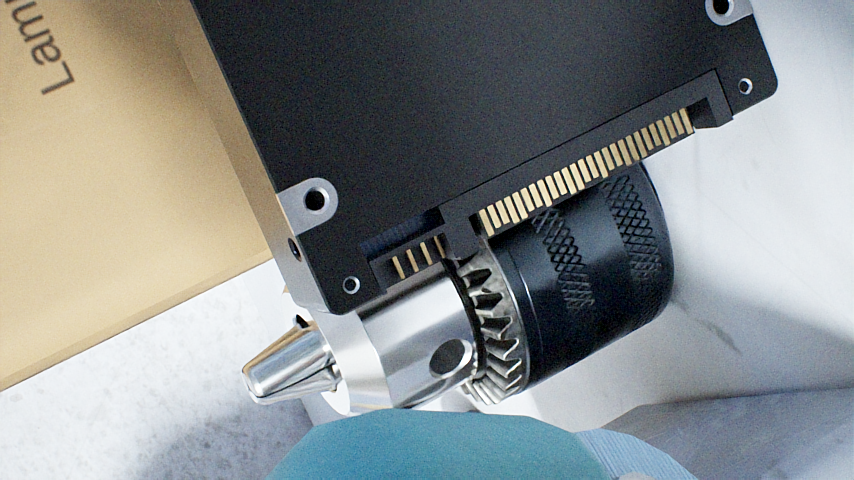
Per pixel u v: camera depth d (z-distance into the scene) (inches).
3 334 10.08
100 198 10.48
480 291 9.37
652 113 7.96
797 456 7.86
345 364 9.43
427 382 9.61
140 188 10.56
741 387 10.15
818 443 7.90
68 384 20.87
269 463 21.69
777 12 7.99
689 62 8.02
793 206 8.66
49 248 10.31
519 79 7.67
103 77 10.59
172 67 10.75
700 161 9.34
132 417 21.12
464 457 3.52
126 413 21.10
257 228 10.67
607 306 9.78
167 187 10.60
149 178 10.59
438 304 9.48
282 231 7.44
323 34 7.30
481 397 10.20
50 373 20.80
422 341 9.46
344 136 7.35
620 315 9.91
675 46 7.99
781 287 9.16
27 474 20.62
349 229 7.37
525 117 7.69
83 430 20.90
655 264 9.84
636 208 9.70
